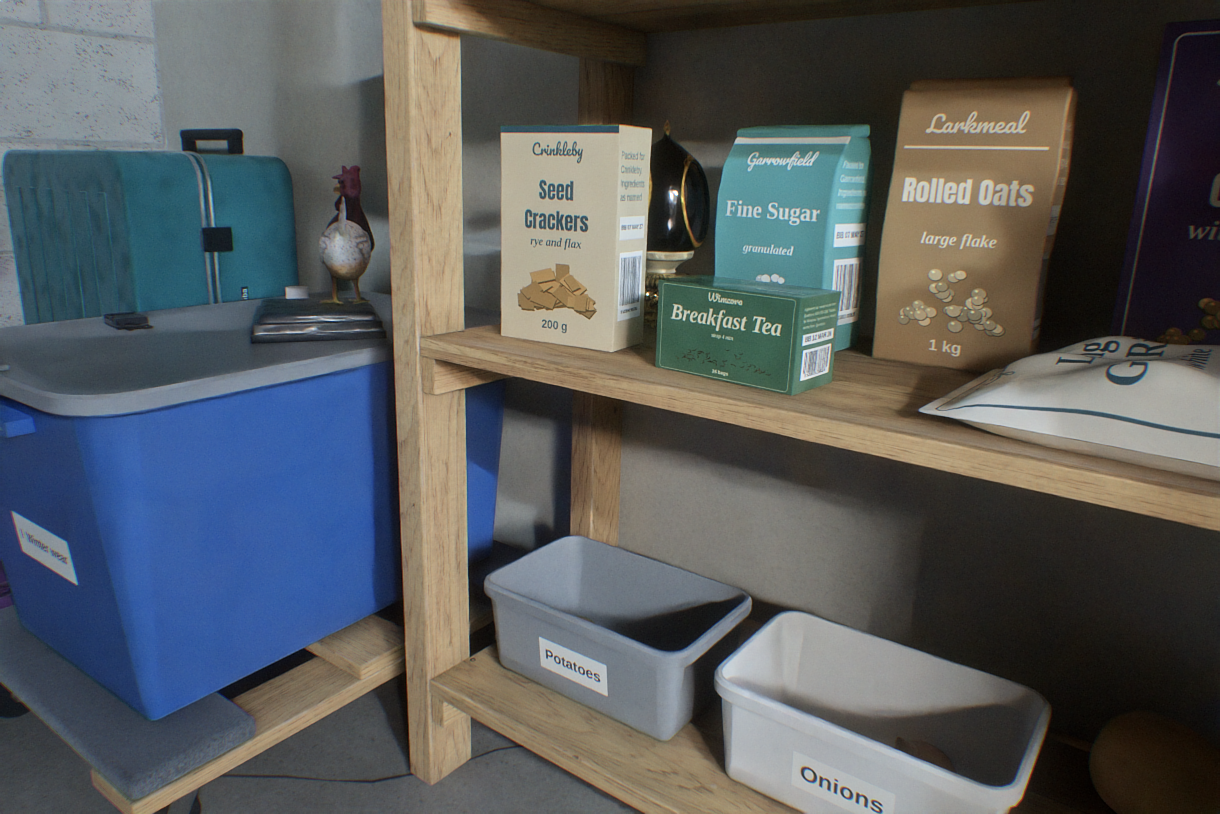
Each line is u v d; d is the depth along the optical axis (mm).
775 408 609
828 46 889
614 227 755
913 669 808
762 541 1056
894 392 665
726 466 1067
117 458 755
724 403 632
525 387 1252
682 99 1004
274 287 1436
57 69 1552
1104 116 754
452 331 862
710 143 993
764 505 1044
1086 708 861
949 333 741
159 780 794
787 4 810
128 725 850
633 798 772
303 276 1534
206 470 826
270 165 1403
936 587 932
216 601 874
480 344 800
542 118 1136
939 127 716
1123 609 822
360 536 1019
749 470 1048
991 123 694
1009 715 760
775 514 1038
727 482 1071
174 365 842
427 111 786
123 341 947
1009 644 896
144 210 1245
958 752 790
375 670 995
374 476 1012
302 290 1209
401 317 835
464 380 862
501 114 1178
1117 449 505
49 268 1429
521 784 975
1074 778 800
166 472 792
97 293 1328
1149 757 710
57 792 937
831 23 882
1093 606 838
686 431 1093
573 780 984
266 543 908
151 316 1105
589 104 996
